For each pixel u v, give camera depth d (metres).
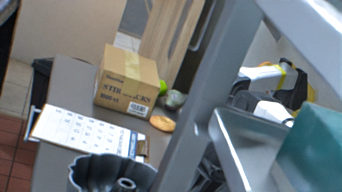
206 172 1.110
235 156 0.326
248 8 0.361
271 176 0.365
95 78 1.796
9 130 2.899
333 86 0.215
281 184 0.352
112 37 3.921
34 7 3.536
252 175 0.352
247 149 0.386
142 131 1.651
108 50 1.749
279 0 0.286
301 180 0.332
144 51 2.785
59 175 1.250
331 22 0.229
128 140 1.545
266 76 1.283
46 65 2.767
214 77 0.382
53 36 3.711
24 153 2.783
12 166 2.642
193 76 2.810
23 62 3.689
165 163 0.420
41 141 1.337
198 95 0.387
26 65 3.672
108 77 1.617
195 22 2.121
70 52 3.838
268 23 1.872
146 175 1.306
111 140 1.497
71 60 1.860
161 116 1.769
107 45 1.786
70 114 1.513
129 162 1.292
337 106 1.449
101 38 3.886
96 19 3.784
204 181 1.038
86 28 3.788
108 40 3.920
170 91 1.887
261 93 1.035
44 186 1.188
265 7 0.303
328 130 0.317
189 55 2.982
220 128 0.360
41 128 1.377
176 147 0.407
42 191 1.169
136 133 1.607
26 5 3.505
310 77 1.627
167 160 0.417
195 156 0.416
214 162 1.062
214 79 0.383
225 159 0.338
